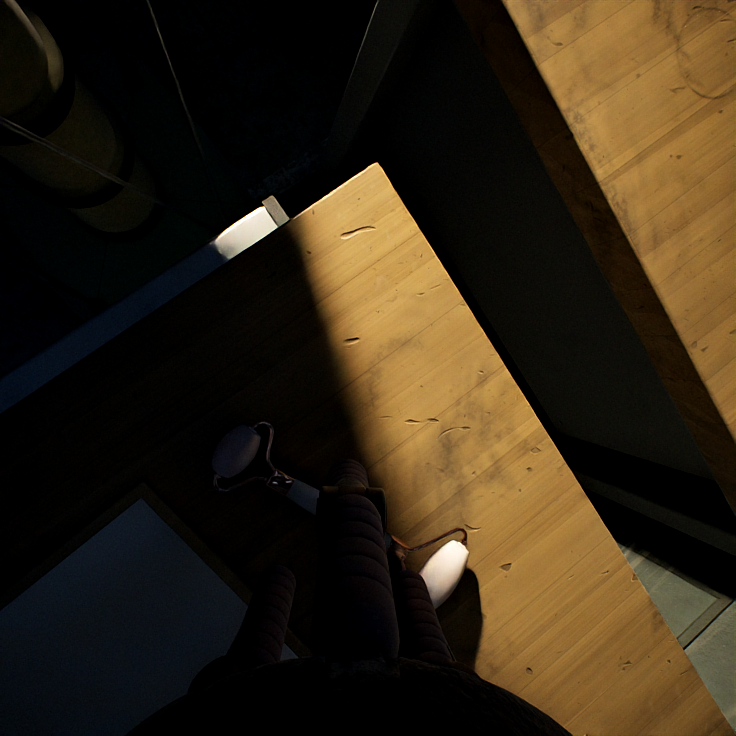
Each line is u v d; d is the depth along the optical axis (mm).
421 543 246
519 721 52
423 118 545
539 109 308
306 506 216
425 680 53
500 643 262
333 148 715
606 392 584
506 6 281
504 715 52
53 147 372
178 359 212
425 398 239
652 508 583
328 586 76
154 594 216
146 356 209
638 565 593
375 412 234
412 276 231
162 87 898
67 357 257
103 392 206
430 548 247
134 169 720
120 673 216
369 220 224
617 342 505
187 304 210
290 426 225
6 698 206
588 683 277
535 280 561
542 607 265
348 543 85
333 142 701
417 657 125
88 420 206
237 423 220
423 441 241
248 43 1078
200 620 221
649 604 281
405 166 651
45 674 209
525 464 255
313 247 220
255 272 215
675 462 554
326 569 81
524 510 257
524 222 510
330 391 228
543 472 257
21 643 206
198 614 221
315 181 887
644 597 280
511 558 258
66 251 876
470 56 426
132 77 850
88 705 214
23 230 858
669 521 568
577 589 269
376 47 465
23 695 208
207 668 120
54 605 207
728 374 340
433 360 238
